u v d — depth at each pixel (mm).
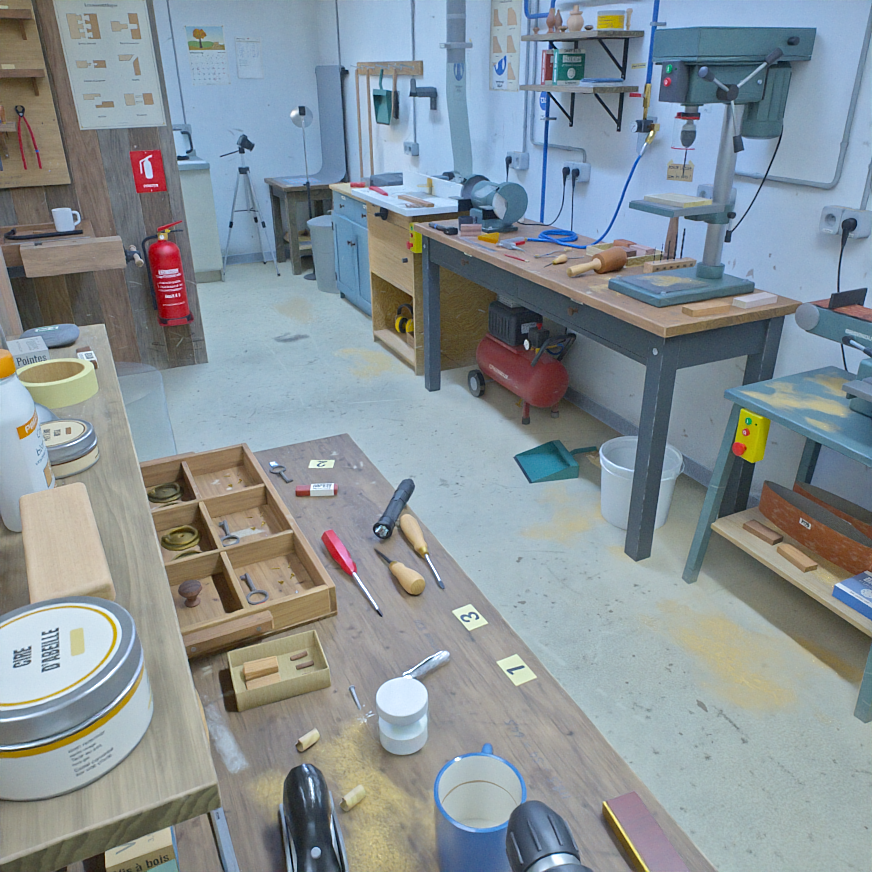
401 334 4562
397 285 4116
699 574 2500
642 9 2827
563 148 3409
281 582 1064
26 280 3781
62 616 464
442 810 643
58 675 418
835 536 2123
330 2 5713
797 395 2113
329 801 709
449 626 994
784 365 2560
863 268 2231
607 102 3107
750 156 2517
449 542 2683
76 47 3488
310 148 6431
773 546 2229
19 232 3452
